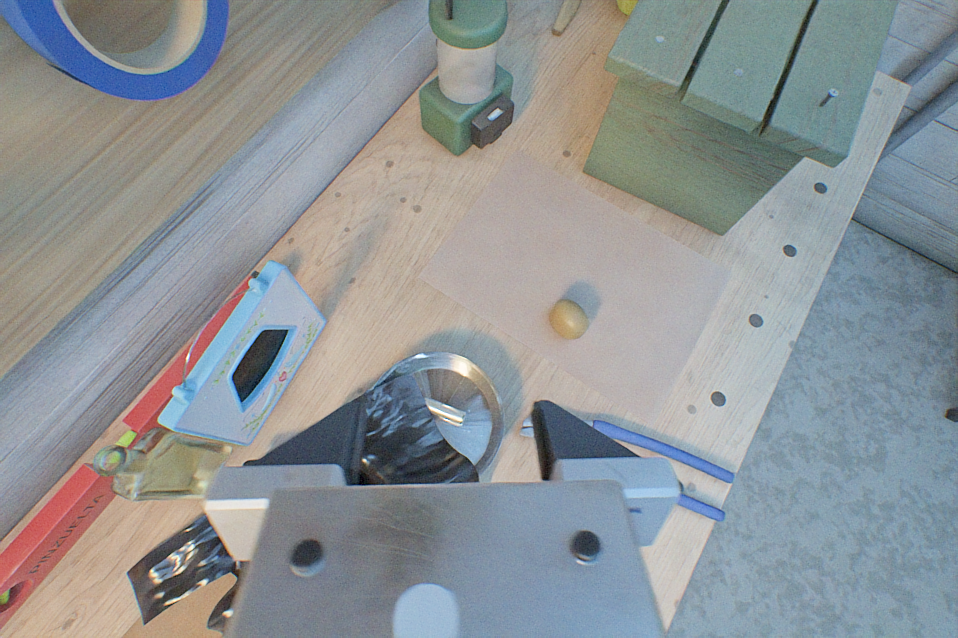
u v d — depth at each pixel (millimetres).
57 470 526
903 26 1261
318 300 612
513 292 630
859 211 1731
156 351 555
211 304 594
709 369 611
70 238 372
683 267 655
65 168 342
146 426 508
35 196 335
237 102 436
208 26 313
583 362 605
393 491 106
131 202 399
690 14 502
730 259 663
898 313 1657
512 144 704
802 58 490
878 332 1630
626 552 98
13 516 509
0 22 273
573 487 108
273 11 417
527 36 773
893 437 1517
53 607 493
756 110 466
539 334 613
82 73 269
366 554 95
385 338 601
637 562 96
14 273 352
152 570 494
